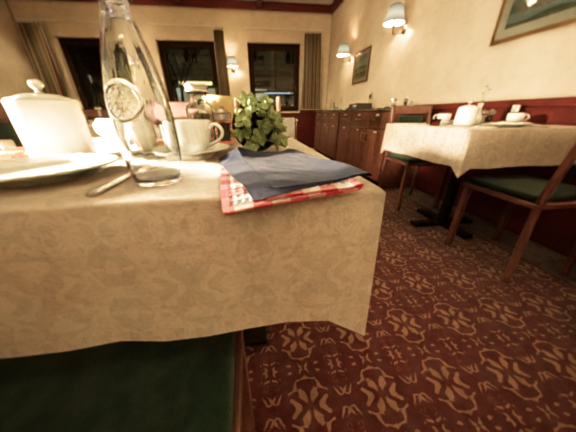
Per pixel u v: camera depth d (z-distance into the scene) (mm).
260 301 307
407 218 1966
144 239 245
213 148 497
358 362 834
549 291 1155
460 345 892
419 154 1506
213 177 315
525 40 1570
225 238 259
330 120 4139
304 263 288
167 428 284
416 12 2536
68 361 363
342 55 4257
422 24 2463
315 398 730
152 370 349
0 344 275
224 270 277
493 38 1753
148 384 331
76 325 281
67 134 444
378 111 2582
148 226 240
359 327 353
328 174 273
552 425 662
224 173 314
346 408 705
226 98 626
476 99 1936
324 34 5043
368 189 263
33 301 257
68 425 288
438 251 1495
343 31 4430
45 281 250
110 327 293
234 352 389
